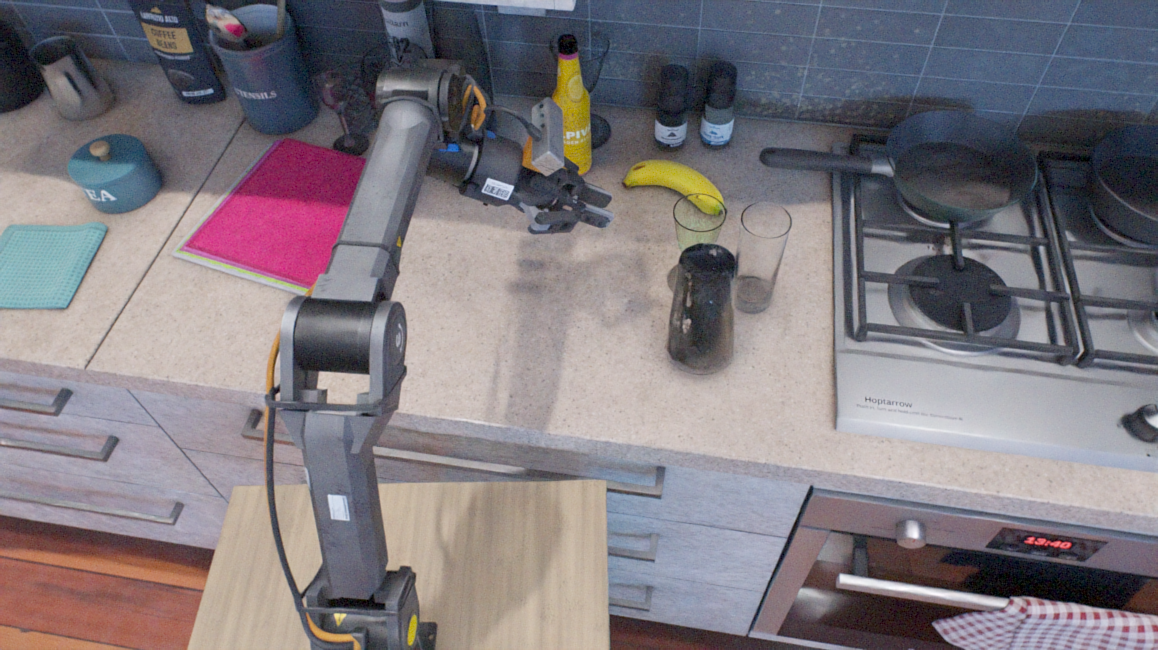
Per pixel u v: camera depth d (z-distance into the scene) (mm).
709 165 1271
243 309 1118
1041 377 1012
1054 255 1094
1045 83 1201
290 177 1260
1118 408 983
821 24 1186
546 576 902
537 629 868
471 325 1093
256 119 1313
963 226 1175
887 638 1419
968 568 1141
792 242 1171
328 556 686
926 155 1199
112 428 1272
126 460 1370
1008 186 1157
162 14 1270
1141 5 1088
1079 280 1111
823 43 1209
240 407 1137
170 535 1661
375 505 683
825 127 1318
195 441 1258
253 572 912
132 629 1741
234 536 938
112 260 1177
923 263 1100
